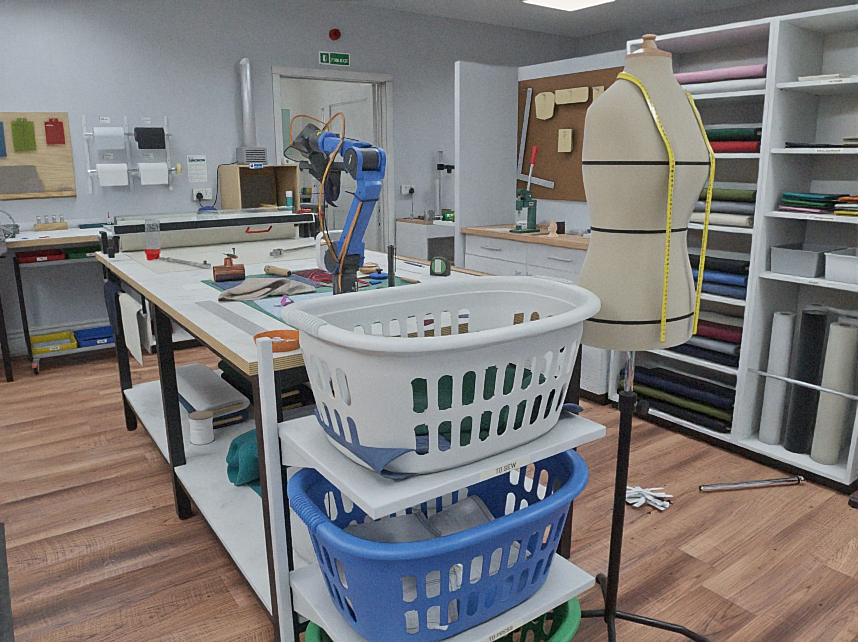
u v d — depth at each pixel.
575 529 2.354
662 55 1.391
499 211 4.441
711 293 2.981
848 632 1.776
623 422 1.631
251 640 1.799
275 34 5.198
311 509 1.155
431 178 6.342
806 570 2.070
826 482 2.612
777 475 2.725
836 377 2.556
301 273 2.370
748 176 3.092
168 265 2.615
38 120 4.348
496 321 1.507
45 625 1.837
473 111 4.158
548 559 1.415
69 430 3.254
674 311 1.459
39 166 4.407
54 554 2.191
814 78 2.479
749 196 2.719
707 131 2.833
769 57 2.528
